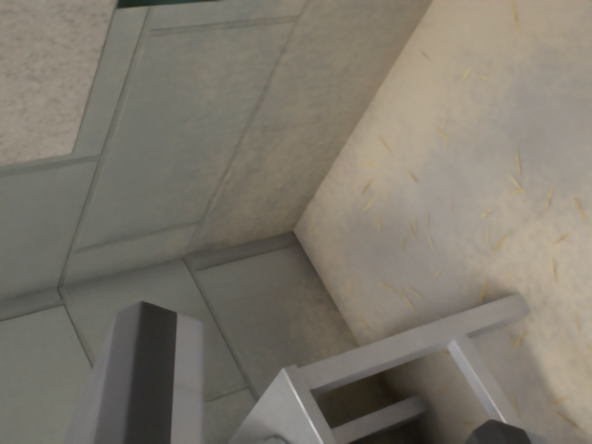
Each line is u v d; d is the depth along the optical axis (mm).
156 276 1612
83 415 97
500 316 1306
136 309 101
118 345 95
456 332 1260
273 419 1163
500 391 1236
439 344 1245
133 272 1600
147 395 87
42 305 1503
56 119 247
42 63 228
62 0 214
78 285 1547
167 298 1594
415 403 1560
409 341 1223
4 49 218
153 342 95
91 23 225
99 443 80
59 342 1477
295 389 1113
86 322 1514
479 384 1234
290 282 1708
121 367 91
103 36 230
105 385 89
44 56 226
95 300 1543
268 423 1175
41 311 1496
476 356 1255
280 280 1702
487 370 1248
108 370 91
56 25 220
